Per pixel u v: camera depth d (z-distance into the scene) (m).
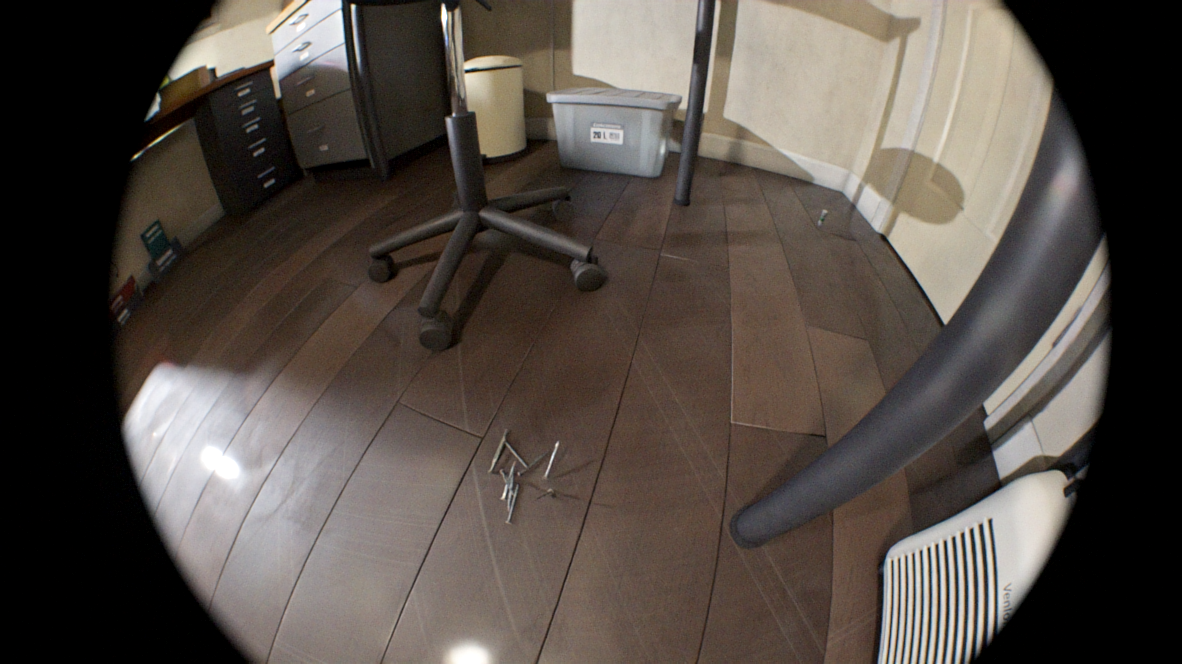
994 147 0.314
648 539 0.276
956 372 0.081
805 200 0.956
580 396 0.400
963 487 0.257
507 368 0.426
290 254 0.645
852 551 0.241
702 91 0.617
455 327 0.476
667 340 0.474
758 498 0.304
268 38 0.825
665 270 0.602
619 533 0.281
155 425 0.196
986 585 0.070
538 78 1.140
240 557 0.153
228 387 0.326
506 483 0.300
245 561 0.153
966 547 0.112
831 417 0.375
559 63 1.081
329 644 0.133
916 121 0.584
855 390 0.406
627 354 0.453
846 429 0.359
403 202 0.835
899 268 0.689
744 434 0.364
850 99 0.863
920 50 0.479
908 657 0.093
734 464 0.336
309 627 0.137
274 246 0.687
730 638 0.195
